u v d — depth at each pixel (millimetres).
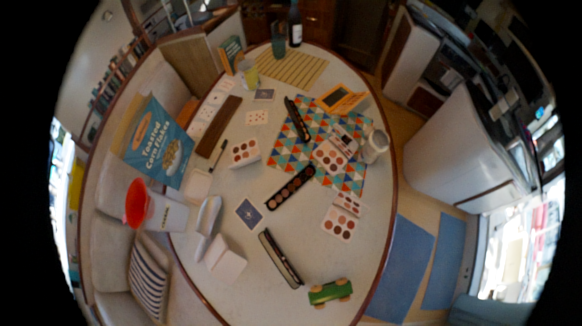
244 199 486
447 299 891
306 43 758
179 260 402
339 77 670
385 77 1389
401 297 952
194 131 559
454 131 647
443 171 826
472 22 589
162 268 601
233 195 490
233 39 533
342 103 595
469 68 706
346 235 455
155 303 444
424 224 1164
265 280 415
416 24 743
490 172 553
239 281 408
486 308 381
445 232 1127
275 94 622
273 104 605
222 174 510
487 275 903
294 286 403
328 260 442
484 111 439
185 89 842
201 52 610
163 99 692
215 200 479
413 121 1503
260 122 575
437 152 819
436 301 902
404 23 915
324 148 535
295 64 685
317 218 480
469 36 700
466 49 790
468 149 580
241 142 549
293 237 460
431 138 875
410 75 1155
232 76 660
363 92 591
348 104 562
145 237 647
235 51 580
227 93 624
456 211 1199
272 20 1516
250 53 722
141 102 280
